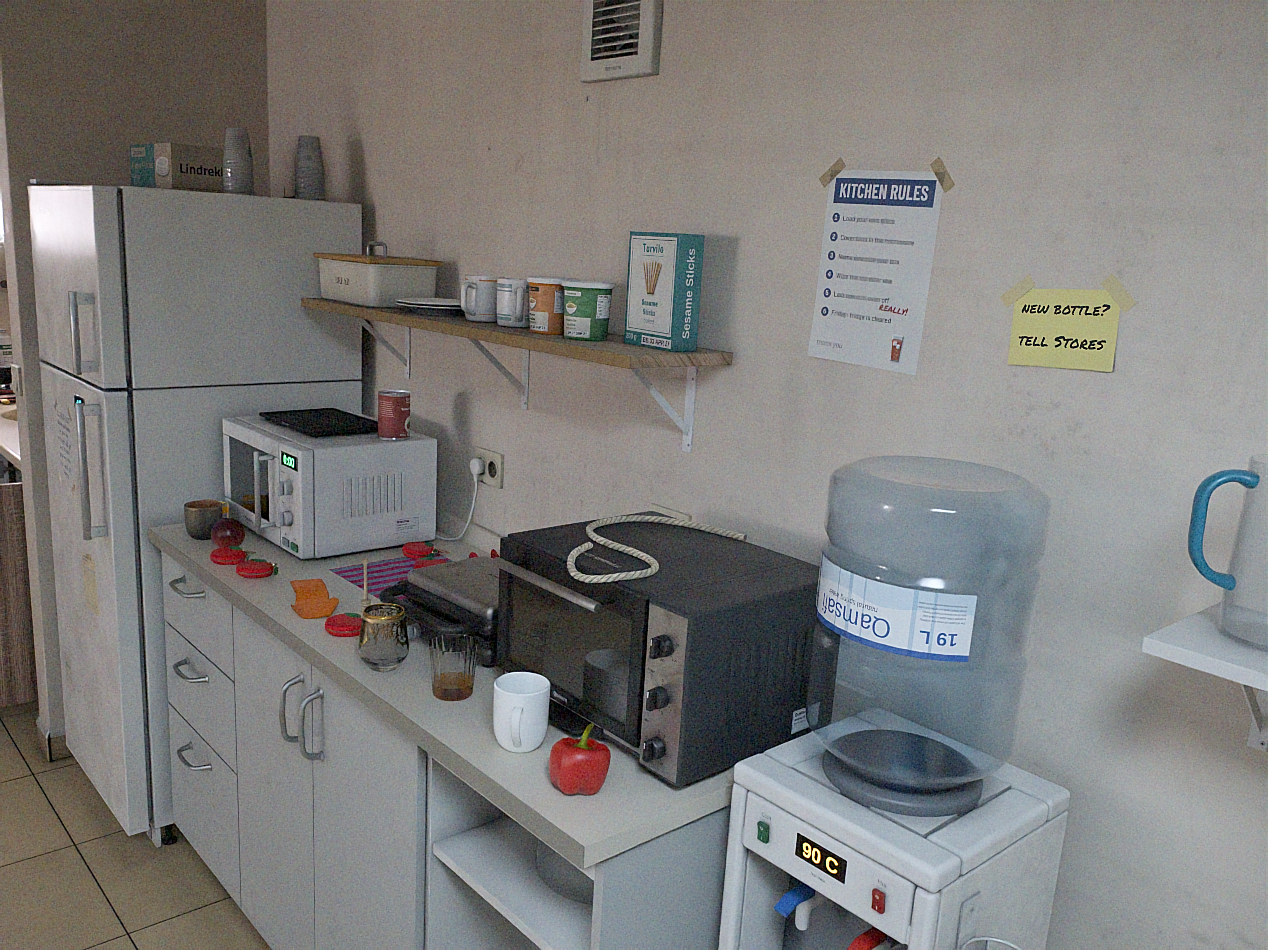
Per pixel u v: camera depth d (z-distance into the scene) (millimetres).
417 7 2529
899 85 1559
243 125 3182
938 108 1515
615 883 1377
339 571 2298
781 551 1833
